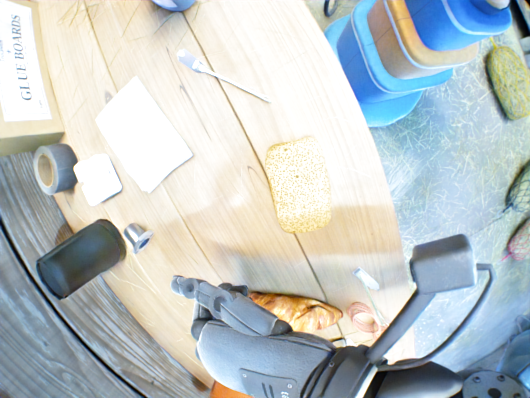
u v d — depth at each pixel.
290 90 0.227
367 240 0.274
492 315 1.272
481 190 0.976
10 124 0.175
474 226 1.054
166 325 0.390
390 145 0.996
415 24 0.332
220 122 0.249
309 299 0.299
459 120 0.881
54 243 0.301
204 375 0.448
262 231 0.288
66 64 0.238
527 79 0.523
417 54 0.362
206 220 0.294
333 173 0.252
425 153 0.978
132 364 0.336
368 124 0.869
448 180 0.999
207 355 0.123
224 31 0.211
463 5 0.193
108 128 0.247
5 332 0.152
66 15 0.207
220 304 0.141
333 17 0.824
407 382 0.062
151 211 0.301
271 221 0.282
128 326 0.379
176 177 0.279
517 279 1.119
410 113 0.924
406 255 1.181
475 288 1.198
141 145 0.250
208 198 0.283
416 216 1.095
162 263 0.331
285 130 0.243
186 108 0.248
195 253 0.314
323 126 0.236
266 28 0.205
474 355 1.482
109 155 0.281
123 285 0.369
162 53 0.226
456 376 0.053
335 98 0.224
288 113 0.236
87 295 0.326
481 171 0.940
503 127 0.824
